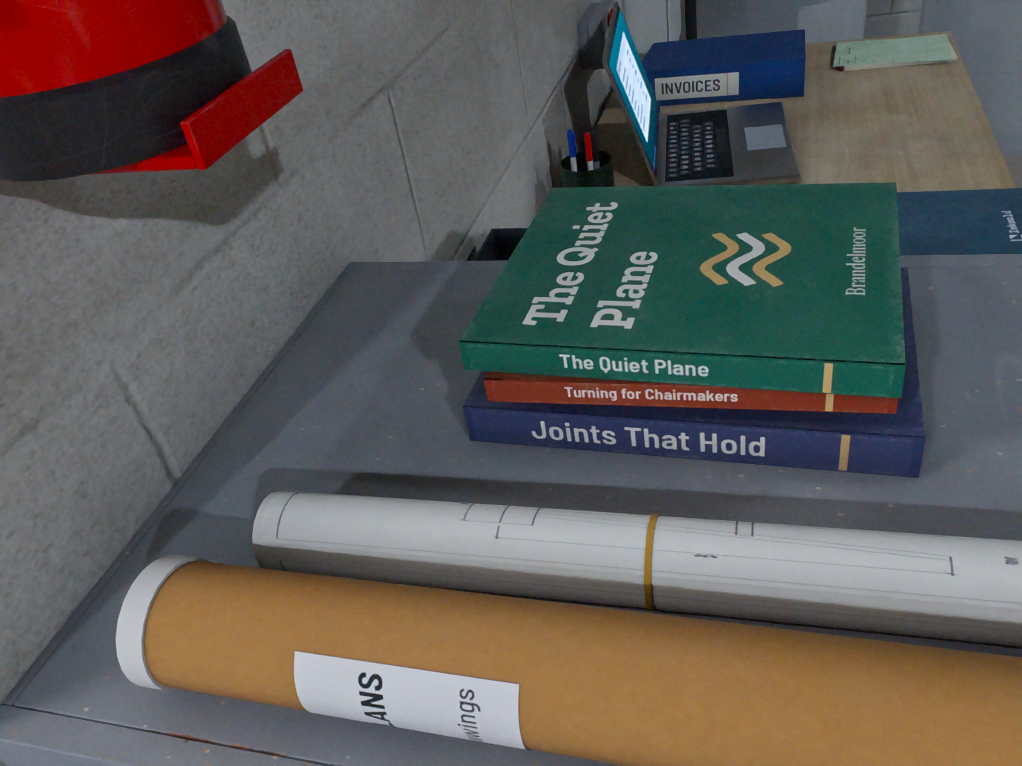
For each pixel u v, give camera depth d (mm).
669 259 517
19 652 450
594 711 327
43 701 435
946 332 552
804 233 515
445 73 978
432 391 593
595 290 502
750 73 1642
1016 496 437
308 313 711
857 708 301
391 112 848
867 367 410
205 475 560
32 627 457
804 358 419
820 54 1812
